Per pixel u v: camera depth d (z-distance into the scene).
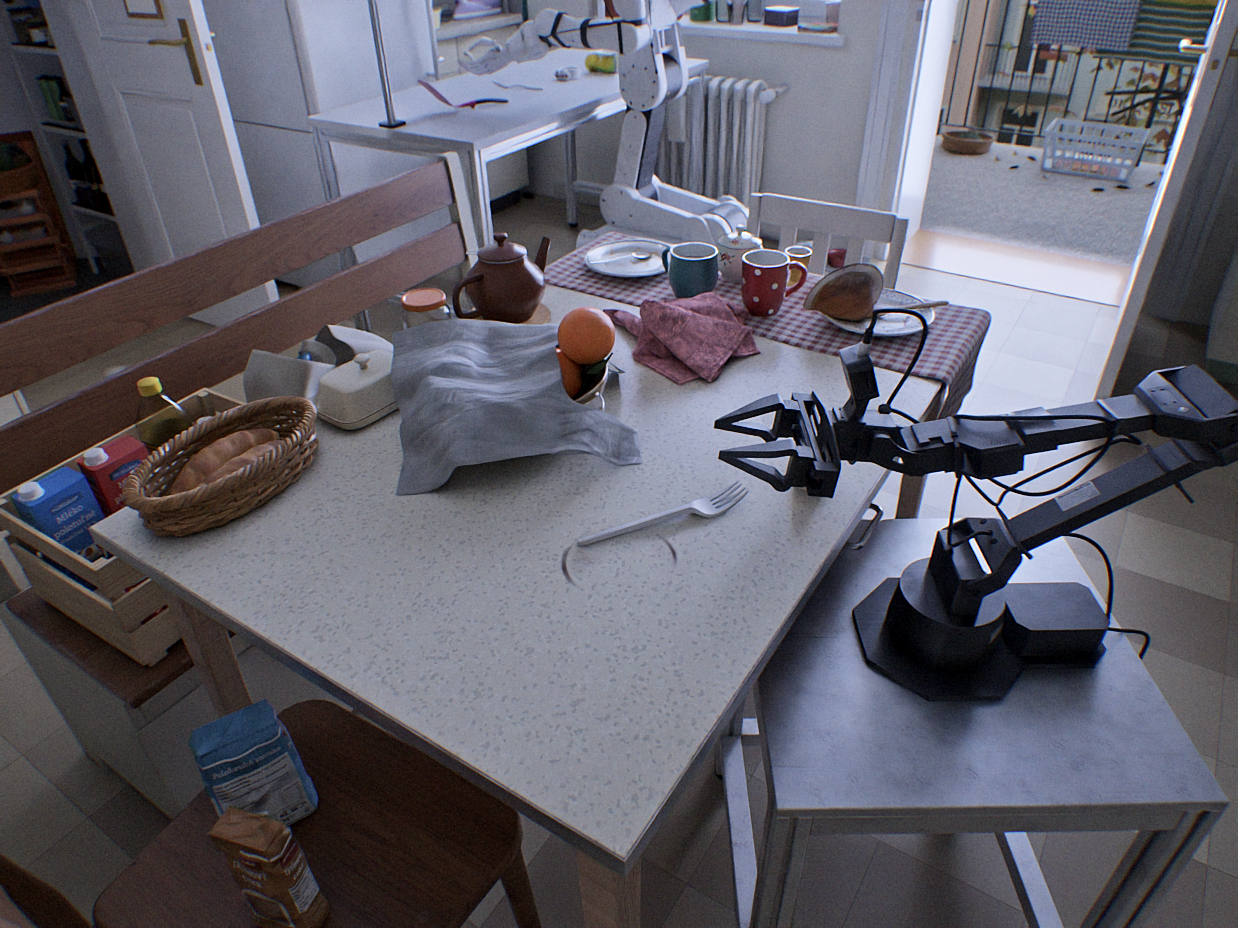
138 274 1.484
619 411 1.230
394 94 2.959
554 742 0.764
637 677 0.823
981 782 0.892
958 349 1.351
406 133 2.500
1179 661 1.782
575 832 0.693
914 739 0.939
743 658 0.840
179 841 1.010
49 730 1.706
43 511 1.244
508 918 1.378
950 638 0.978
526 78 3.127
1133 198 4.278
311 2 2.739
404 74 3.153
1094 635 1.000
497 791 0.739
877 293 1.471
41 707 1.756
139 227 3.240
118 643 1.241
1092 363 2.861
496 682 0.823
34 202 3.599
